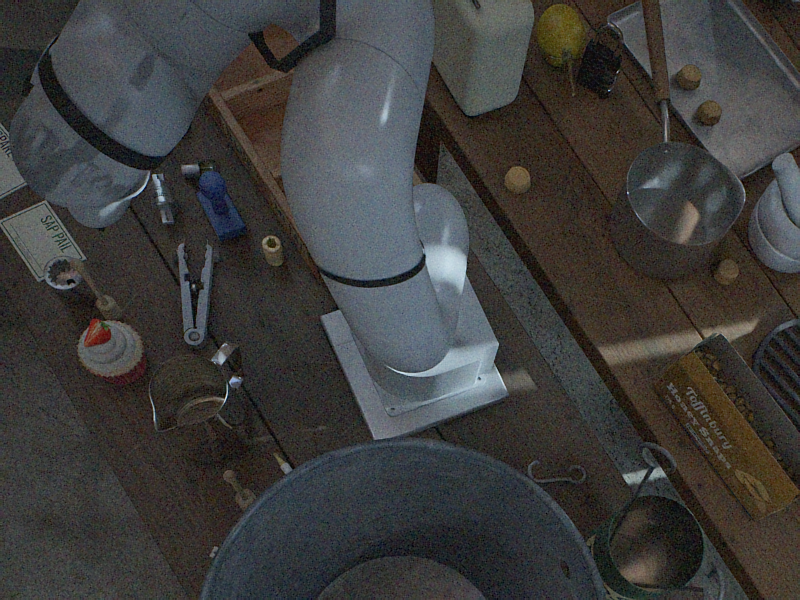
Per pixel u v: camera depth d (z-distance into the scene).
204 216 0.911
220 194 0.852
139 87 0.455
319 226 0.457
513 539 0.667
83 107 0.459
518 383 0.936
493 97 0.929
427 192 0.635
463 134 0.963
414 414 0.888
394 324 0.559
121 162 0.489
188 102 0.487
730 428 0.842
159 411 0.803
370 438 0.888
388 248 0.475
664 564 0.848
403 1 0.444
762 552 0.912
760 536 0.916
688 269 0.949
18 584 1.450
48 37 1.359
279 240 0.887
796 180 0.888
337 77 0.420
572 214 0.966
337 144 0.417
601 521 0.917
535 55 1.008
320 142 0.417
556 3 1.032
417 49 0.452
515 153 0.970
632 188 0.974
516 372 0.939
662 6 1.058
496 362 0.937
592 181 0.982
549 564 0.633
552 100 0.997
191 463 0.846
